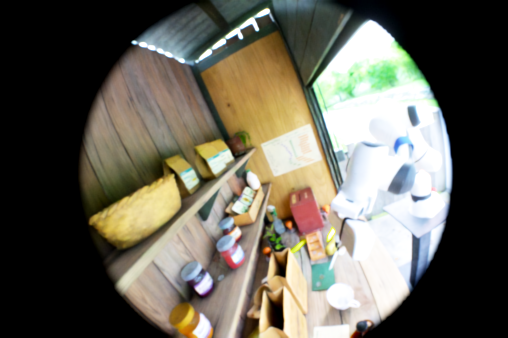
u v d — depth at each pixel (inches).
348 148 70.29
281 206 51.36
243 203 36.68
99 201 13.56
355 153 15.23
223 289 18.98
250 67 39.39
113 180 15.64
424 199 31.17
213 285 19.70
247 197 37.32
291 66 38.08
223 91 42.24
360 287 24.08
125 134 18.57
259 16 36.14
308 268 32.16
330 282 27.19
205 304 17.68
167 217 13.63
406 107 22.65
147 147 21.37
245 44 37.60
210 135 39.87
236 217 31.43
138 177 18.73
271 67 38.76
